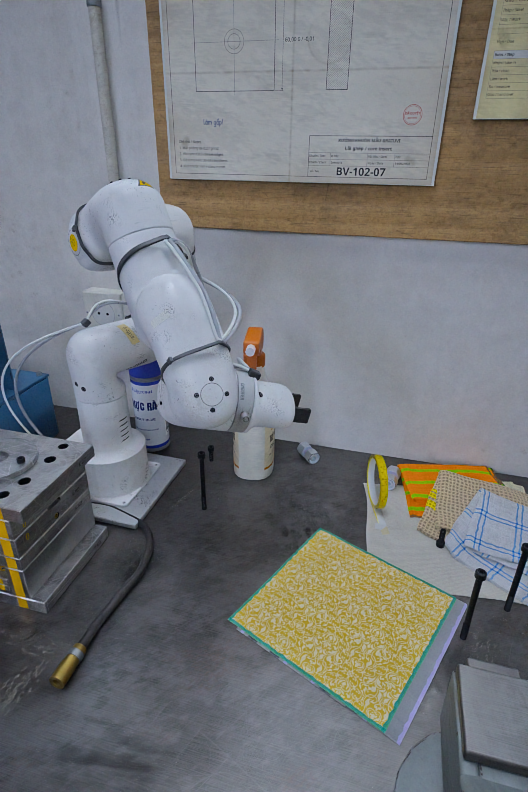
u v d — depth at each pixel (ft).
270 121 2.483
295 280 2.886
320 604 2.154
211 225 2.818
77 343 2.412
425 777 1.510
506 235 2.448
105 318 3.204
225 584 2.256
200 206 2.788
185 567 2.344
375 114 2.351
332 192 2.574
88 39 2.624
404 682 1.839
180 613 2.113
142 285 1.772
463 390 2.904
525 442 2.940
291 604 2.152
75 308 3.374
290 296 2.936
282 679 1.856
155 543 2.484
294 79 2.378
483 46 2.160
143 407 3.079
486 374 2.828
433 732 1.694
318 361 3.068
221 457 3.182
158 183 2.854
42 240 3.215
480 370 2.827
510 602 2.109
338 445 3.290
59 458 2.171
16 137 2.962
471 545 2.422
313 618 2.089
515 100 2.189
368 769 1.591
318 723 1.716
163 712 1.743
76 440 2.814
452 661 1.930
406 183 2.441
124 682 1.838
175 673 1.872
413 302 2.763
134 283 1.784
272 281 2.925
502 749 1.317
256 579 2.284
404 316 2.809
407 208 2.513
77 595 2.191
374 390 3.052
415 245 2.633
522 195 2.359
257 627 2.046
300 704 1.773
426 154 2.366
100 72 2.617
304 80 2.369
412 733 1.690
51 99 2.810
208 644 1.982
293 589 2.225
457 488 2.731
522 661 1.934
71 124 2.841
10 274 3.395
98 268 2.052
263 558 2.402
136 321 1.768
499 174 2.347
